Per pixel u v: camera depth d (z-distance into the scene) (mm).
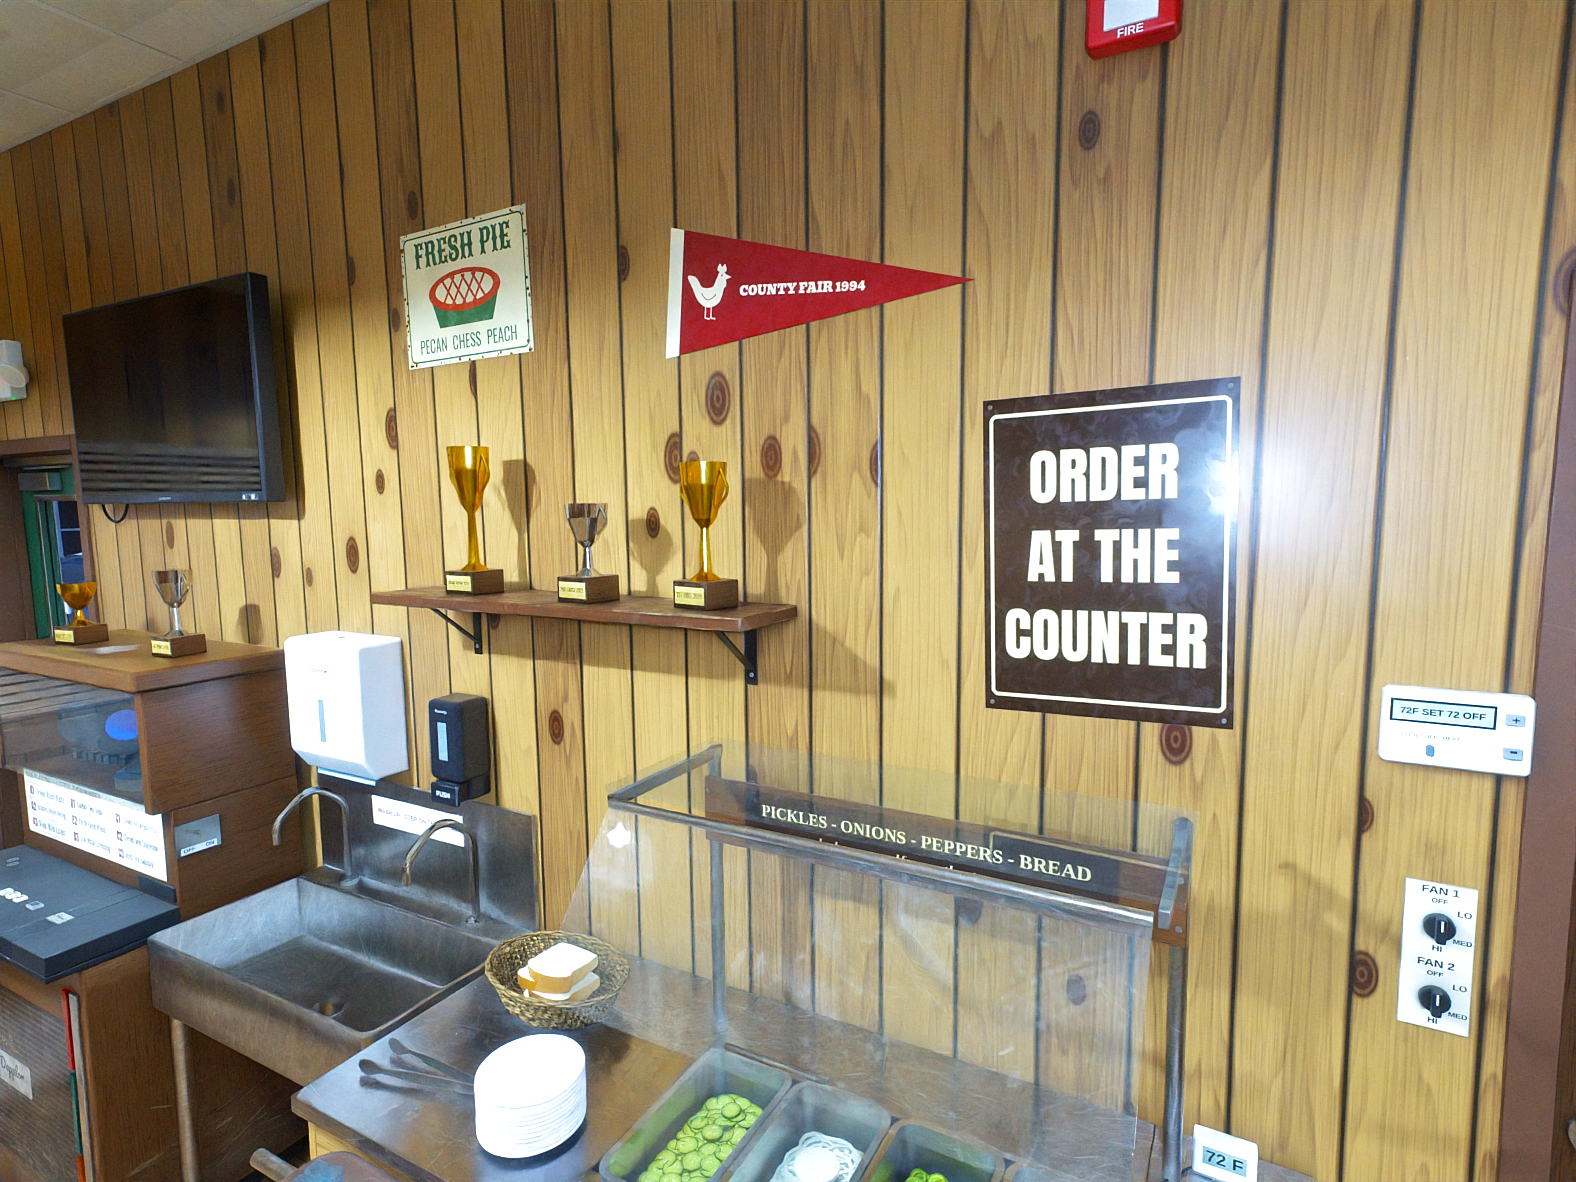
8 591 3366
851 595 1485
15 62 2265
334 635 2145
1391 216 1068
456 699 1923
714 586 1469
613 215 1652
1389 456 1093
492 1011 1617
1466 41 1019
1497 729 1048
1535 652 1044
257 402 2111
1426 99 1042
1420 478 1080
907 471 1411
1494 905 1089
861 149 1394
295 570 2284
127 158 2469
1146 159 1193
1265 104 1120
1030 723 1353
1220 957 1252
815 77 1420
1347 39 1073
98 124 2524
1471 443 1053
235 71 2183
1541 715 1038
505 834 1964
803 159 1446
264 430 2123
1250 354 1156
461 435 1921
